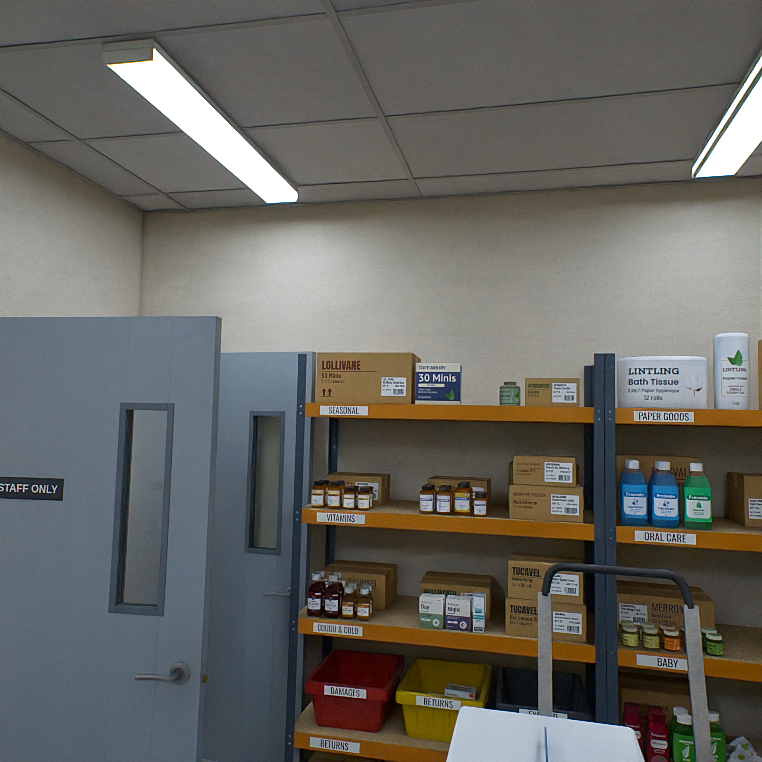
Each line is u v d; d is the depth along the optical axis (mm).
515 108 2326
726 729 2802
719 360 2489
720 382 2481
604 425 2520
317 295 3334
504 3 1772
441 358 3172
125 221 3427
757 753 2644
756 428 2854
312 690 2717
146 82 2079
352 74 2136
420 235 3238
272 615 3090
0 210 2642
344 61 2062
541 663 2075
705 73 2102
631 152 2690
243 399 3221
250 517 3169
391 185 3099
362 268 3292
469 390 3132
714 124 2443
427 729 2640
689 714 2580
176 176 3060
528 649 2516
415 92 2240
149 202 3433
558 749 1240
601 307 3027
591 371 3007
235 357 3252
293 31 1915
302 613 2785
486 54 2008
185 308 3490
